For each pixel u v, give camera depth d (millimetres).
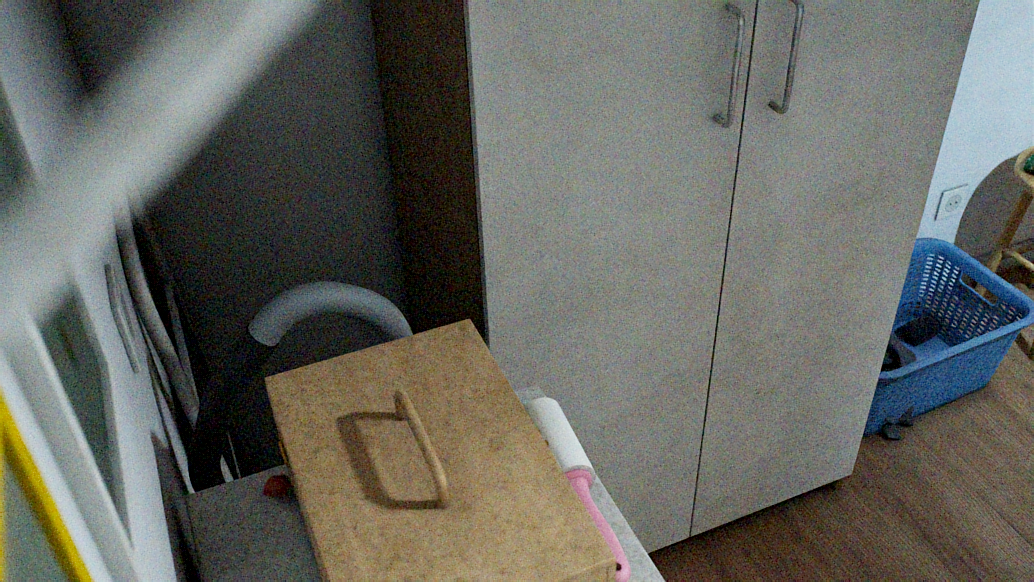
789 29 1314
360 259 1846
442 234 1511
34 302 94
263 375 1912
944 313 2463
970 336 2399
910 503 2089
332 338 1927
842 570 1962
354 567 752
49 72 985
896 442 2228
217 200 1659
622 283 1465
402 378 918
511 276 1370
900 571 1955
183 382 1293
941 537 2016
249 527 968
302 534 959
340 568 752
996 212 2563
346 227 1793
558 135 1264
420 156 1510
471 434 859
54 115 921
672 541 1936
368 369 929
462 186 1331
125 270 1217
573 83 1227
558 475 819
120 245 1243
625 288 1474
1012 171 2490
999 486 2117
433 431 863
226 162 1626
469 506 796
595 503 979
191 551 1054
